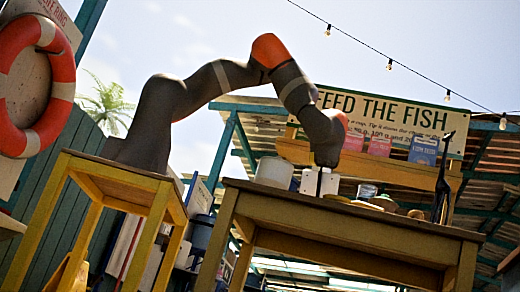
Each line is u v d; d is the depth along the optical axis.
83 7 2.869
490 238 8.125
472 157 6.021
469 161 6.136
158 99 2.013
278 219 1.735
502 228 7.824
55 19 2.557
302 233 2.077
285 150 2.213
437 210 1.833
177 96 2.052
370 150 2.162
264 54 2.049
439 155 2.173
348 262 2.068
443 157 1.928
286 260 11.691
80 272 2.583
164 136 2.018
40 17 2.336
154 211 1.736
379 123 2.264
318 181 1.931
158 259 4.252
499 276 9.816
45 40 2.367
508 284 1.896
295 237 2.136
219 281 4.309
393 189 7.319
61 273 2.492
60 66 2.528
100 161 1.795
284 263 12.338
